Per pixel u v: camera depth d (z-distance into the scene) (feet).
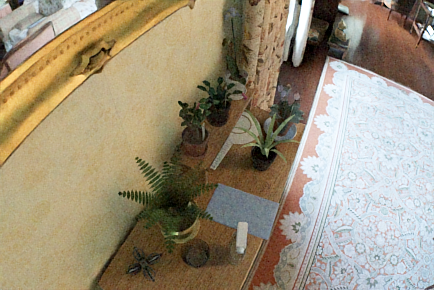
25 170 1.378
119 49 1.550
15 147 1.073
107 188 2.313
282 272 4.831
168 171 2.444
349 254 4.959
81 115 1.714
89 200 2.109
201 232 2.900
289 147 3.639
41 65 1.160
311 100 7.962
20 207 1.400
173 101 2.919
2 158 1.015
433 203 5.530
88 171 1.986
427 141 6.915
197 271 2.621
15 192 1.336
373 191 5.896
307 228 5.404
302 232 5.352
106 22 1.465
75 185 1.884
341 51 9.994
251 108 4.117
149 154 2.846
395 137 7.011
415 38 11.979
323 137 6.998
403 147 6.765
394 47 10.788
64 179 1.748
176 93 2.914
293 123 3.557
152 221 2.154
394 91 8.444
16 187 1.336
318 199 5.834
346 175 6.219
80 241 2.138
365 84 8.597
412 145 6.812
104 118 1.961
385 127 7.266
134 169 2.658
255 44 3.389
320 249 5.087
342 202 5.757
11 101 1.063
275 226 5.465
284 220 5.545
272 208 3.066
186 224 2.609
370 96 8.179
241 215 3.018
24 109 1.119
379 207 5.609
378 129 7.208
